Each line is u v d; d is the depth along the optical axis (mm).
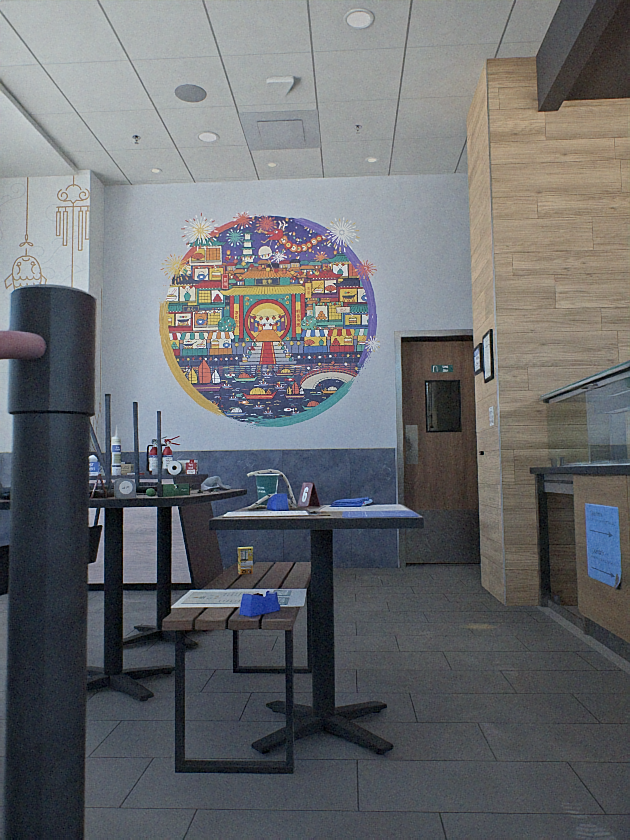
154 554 4936
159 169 6112
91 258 6102
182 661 1960
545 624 3718
